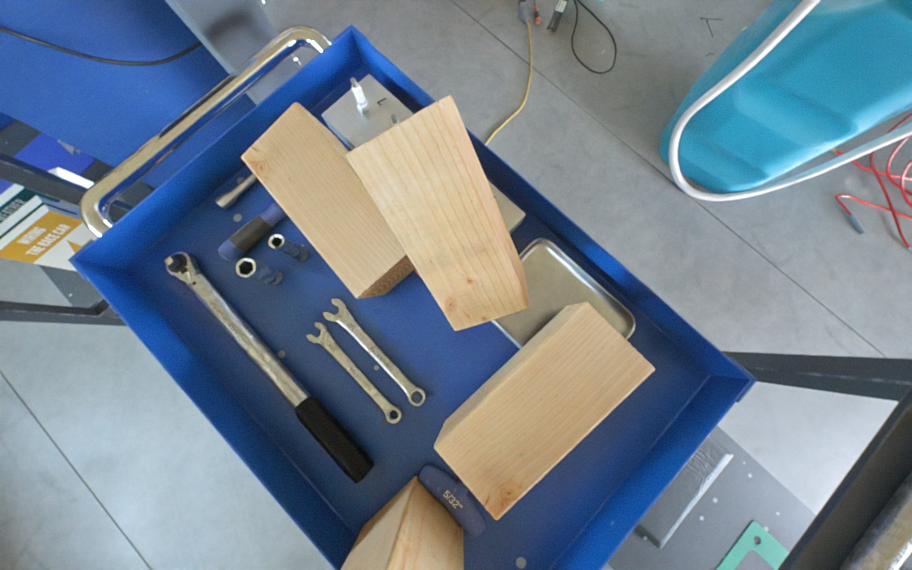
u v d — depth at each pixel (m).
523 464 0.293
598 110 1.362
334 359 0.409
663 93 1.374
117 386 1.183
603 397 0.293
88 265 0.384
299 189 0.340
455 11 1.445
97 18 0.535
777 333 1.207
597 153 1.329
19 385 1.184
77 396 1.177
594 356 0.298
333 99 0.470
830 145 0.944
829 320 1.214
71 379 1.187
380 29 1.431
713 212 1.286
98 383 1.185
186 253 0.419
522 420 0.298
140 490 1.125
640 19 1.435
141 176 0.411
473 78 1.389
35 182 0.673
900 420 0.304
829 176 1.309
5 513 1.114
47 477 1.133
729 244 1.264
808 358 0.477
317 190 0.338
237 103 0.798
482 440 0.299
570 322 0.304
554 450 0.292
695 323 1.214
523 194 0.415
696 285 1.237
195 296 0.423
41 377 1.189
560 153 1.330
